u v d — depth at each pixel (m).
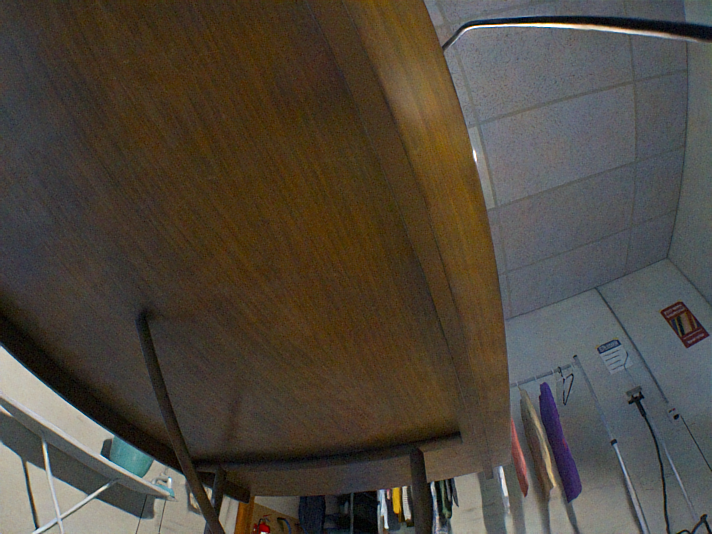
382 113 0.180
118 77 0.194
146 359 0.333
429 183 0.248
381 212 0.265
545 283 2.522
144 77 0.196
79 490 1.322
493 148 1.875
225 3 0.169
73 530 1.154
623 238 2.216
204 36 0.182
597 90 1.561
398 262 0.294
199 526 1.995
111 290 0.326
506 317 2.767
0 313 0.369
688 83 1.381
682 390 1.525
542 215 2.139
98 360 0.419
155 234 0.280
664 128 1.623
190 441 0.576
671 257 2.241
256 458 0.604
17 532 0.870
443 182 0.247
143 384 0.447
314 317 0.338
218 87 0.205
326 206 0.262
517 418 2.087
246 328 0.352
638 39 1.306
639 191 1.950
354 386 0.415
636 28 0.053
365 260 0.294
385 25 0.180
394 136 0.188
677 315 1.907
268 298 0.324
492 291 0.313
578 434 1.769
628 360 1.929
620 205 2.038
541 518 1.485
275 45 0.189
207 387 0.434
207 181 0.249
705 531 0.853
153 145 0.229
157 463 1.952
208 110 0.215
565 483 1.430
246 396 0.442
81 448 1.198
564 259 2.367
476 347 0.366
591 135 1.748
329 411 0.459
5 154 0.220
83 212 0.264
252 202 0.261
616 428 1.646
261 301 0.326
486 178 1.998
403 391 0.423
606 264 2.386
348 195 0.256
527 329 2.605
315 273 0.303
